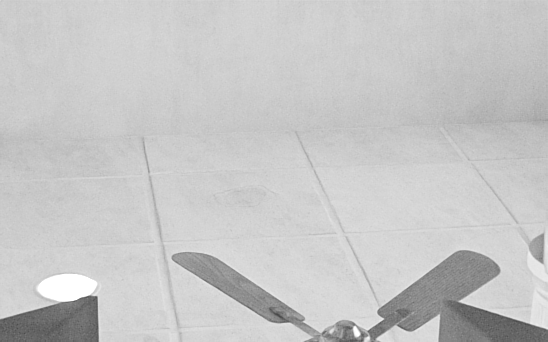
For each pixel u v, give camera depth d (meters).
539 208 4.933
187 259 3.568
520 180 5.179
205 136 5.577
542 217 4.859
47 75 5.438
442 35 5.611
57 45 5.400
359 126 5.704
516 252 4.584
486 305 4.226
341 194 5.036
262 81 5.575
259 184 5.113
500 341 0.162
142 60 5.472
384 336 4.040
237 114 5.611
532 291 4.316
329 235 4.712
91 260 4.495
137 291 4.293
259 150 5.438
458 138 5.592
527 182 5.161
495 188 5.103
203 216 4.836
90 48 5.424
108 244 4.621
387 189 5.084
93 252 4.552
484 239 4.680
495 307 4.217
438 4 5.561
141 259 4.508
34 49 5.392
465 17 5.597
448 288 3.446
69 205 4.911
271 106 5.619
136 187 5.075
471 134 5.637
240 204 4.937
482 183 5.162
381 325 3.242
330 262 4.503
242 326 4.100
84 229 4.721
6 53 5.382
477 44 5.647
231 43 5.499
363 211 4.894
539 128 5.716
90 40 5.412
